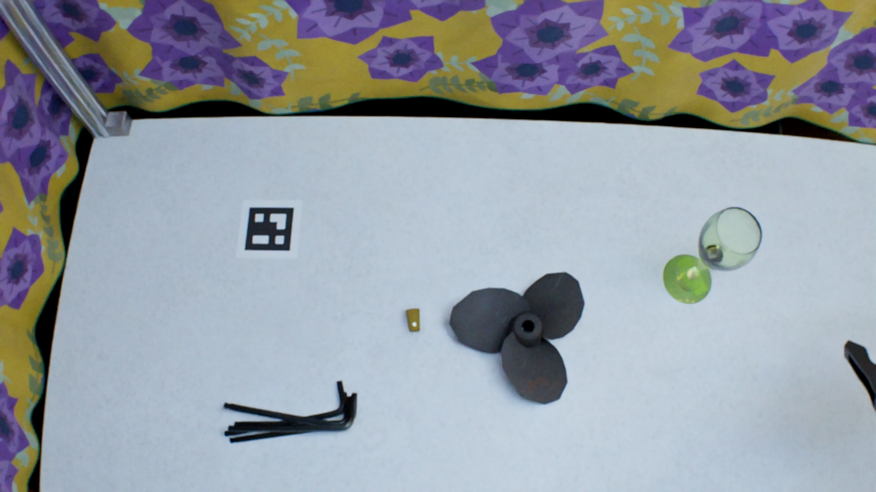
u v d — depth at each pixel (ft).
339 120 2.948
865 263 2.736
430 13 2.446
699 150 2.918
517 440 2.479
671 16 2.318
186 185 2.834
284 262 2.715
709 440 2.474
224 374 2.552
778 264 2.731
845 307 2.663
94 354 2.565
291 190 2.828
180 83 2.818
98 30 2.373
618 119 3.608
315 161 2.876
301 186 2.834
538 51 2.563
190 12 2.384
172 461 2.426
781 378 2.557
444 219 2.787
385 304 2.659
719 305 2.666
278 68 2.636
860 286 2.697
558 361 2.527
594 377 2.563
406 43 2.615
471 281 2.695
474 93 2.888
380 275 2.700
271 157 2.882
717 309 2.661
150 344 2.587
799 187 2.864
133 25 2.387
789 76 2.549
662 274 2.712
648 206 2.818
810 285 2.698
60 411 2.476
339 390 2.494
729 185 2.859
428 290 2.681
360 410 2.513
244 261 2.715
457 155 2.891
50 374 2.529
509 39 2.508
